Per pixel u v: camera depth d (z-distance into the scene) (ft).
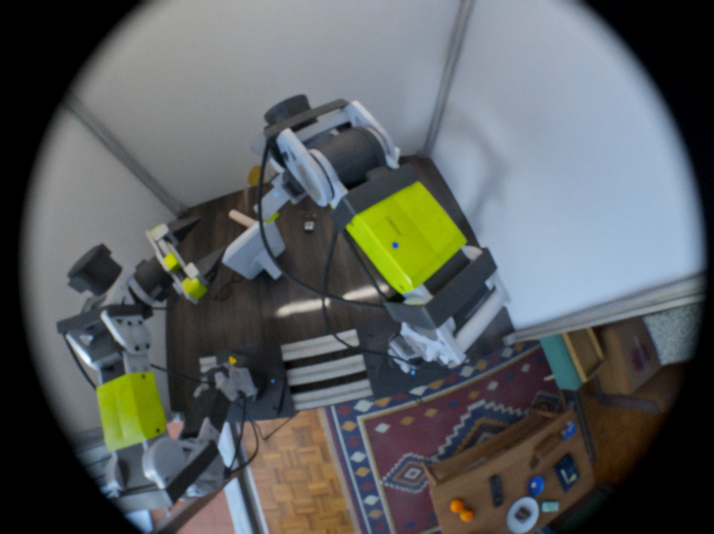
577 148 0.932
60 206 0.894
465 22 1.246
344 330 1.974
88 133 1.087
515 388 4.231
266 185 2.653
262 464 3.554
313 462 3.658
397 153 2.233
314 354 1.763
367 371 1.696
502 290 0.569
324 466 3.629
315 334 1.954
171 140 1.639
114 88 0.997
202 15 0.883
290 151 0.572
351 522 3.067
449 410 4.125
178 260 0.904
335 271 2.197
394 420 4.071
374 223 0.541
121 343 0.542
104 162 1.276
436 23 1.301
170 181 2.052
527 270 1.680
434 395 4.277
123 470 0.402
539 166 1.275
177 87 1.244
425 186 2.658
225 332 1.924
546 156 1.183
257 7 0.964
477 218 2.271
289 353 1.760
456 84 1.791
